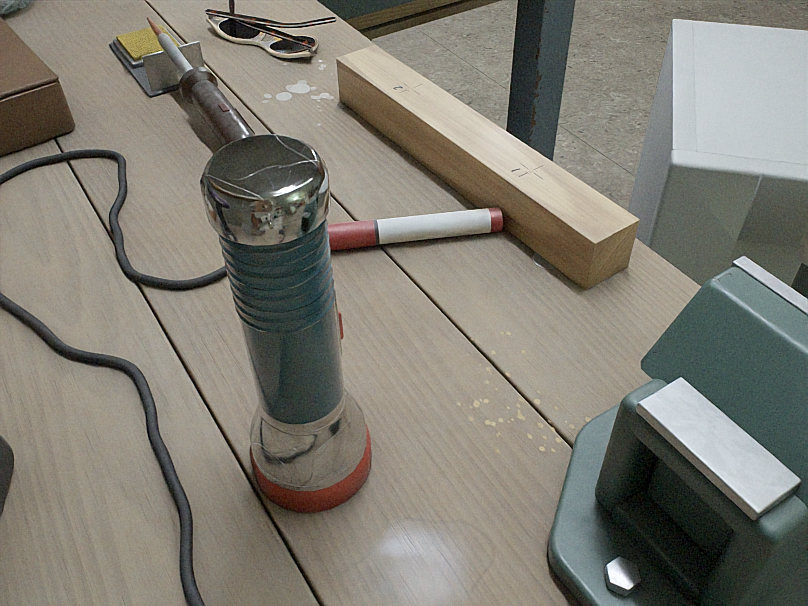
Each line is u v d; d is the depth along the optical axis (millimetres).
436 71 2514
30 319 478
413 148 603
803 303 309
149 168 603
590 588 342
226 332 476
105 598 356
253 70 714
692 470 298
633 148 2180
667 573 342
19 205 571
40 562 369
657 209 856
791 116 864
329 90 686
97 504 391
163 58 671
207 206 274
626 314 482
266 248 278
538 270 513
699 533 333
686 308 326
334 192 578
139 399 439
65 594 358
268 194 263
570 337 469
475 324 478
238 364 457
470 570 363
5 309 493
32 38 768
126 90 691
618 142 2203
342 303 493
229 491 396
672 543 344
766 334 303
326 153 615
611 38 2665
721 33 1012
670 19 2765
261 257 281
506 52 2602
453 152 558
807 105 881
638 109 2330
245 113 660
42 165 608
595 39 2661
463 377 448
